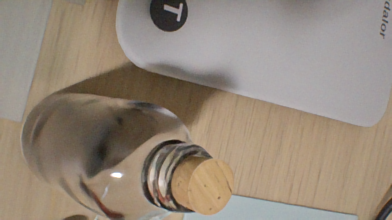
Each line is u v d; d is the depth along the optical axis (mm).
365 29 300
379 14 307
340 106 292
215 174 136
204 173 134
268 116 285
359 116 304
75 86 218
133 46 212
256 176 284
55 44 211
